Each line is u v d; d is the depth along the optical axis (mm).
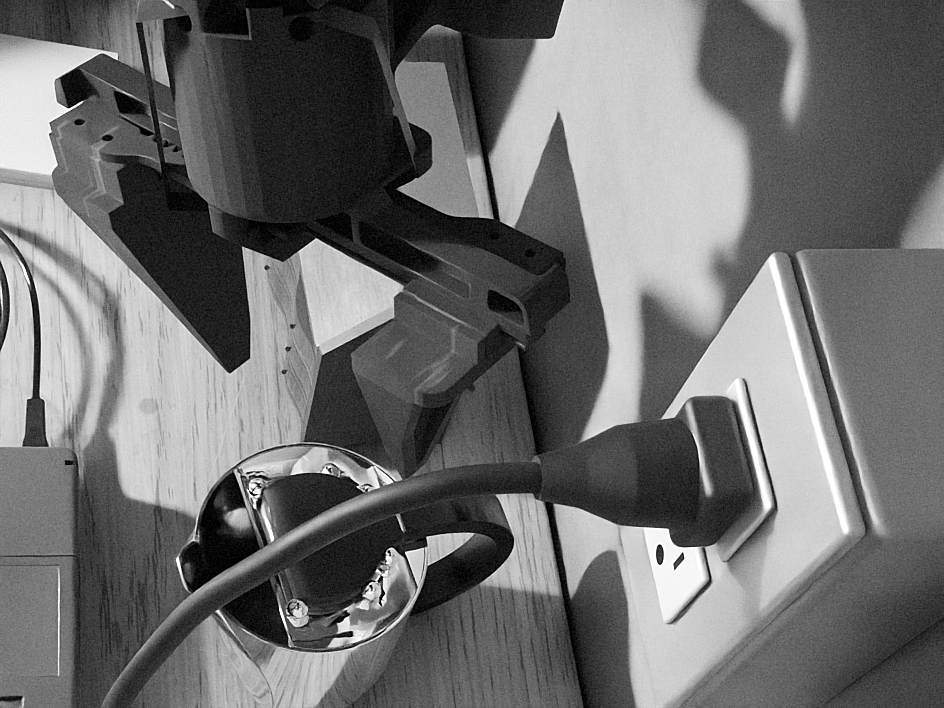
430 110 550
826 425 288
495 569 560
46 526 532
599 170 546
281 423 607
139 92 407
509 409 633
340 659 488
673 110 475
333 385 556
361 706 559
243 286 458
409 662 571
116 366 603
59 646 512
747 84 422
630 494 309
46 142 632
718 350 332
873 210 357
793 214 397
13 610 515
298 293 560
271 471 504
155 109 370
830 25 376
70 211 631
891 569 296
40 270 615
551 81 598
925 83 335
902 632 335
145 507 578
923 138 336
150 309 618
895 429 290
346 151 354
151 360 607
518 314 356
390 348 366
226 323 459
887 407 292
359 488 501
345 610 487
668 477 309
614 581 547
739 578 326
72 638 515
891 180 349
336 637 482
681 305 474
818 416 289
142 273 431
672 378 484
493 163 688
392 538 492
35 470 541
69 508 537
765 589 313
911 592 310
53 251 621
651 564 372
